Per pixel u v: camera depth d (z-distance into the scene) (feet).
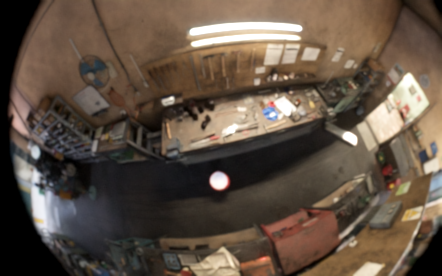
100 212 4.247
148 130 6.341
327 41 4.555
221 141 4.985
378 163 6.538
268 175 6.875
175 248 3.790
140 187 6.040
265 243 2.972
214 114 5.646
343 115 9.205
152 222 4.963
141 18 2.330
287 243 2.771
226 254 2.679
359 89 6.726
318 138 8.082
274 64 5.197
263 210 5.807
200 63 4.319
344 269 1.033
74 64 1.909
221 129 5.226
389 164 5.845
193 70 4.395
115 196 5.323
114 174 6.162
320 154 7.449
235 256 2.704
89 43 1.866
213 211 5.756
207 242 4.238
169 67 4.030
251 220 5.514
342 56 5.517
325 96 6.259
